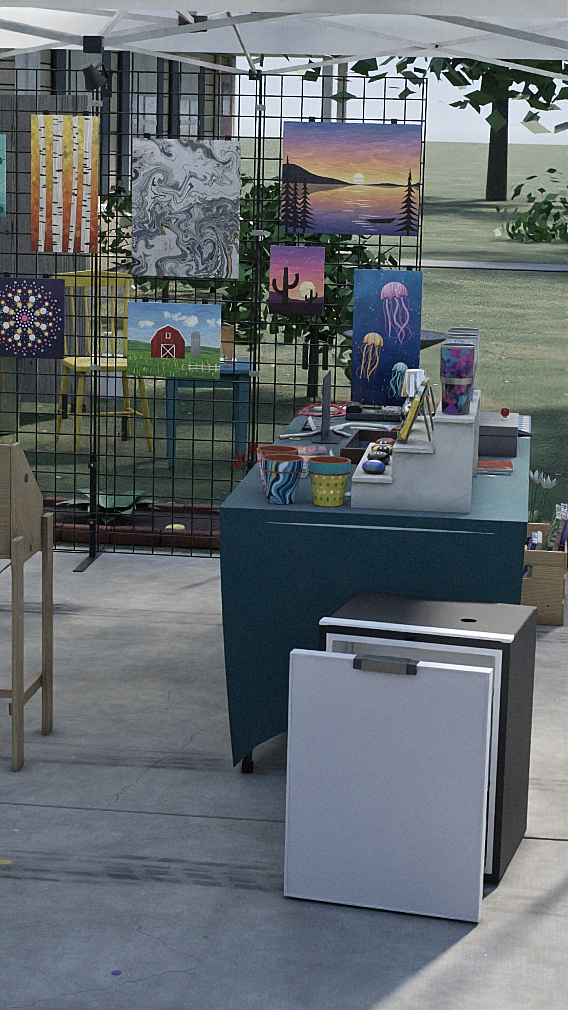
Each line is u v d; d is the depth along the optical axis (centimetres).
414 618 459.8
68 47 752.0
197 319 749.3
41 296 755.0
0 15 753.1
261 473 515.7
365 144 729.7
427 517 490.7
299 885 438.9
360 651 465.2
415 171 729.2
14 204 1135.9
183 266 746.1
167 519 836.5
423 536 492.2
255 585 501.6
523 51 731.9
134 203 744.0
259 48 743.5
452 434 493.4
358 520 493.1
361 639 449.7
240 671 510.9
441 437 493.9
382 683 425.1
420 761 425.8
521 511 500.8
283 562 498.7
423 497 497.2
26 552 526.0
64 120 741.5
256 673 511.2
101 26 748.9
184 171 739.6
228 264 743.9
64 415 764.6
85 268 1137.7
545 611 688.5
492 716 477.9
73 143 742.7
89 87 712.0
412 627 447.9
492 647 441.3
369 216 734.3
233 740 519.2
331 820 434.0
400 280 737.4
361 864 433.8
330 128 730.1
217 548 796.9
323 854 436.0
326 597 500.8
